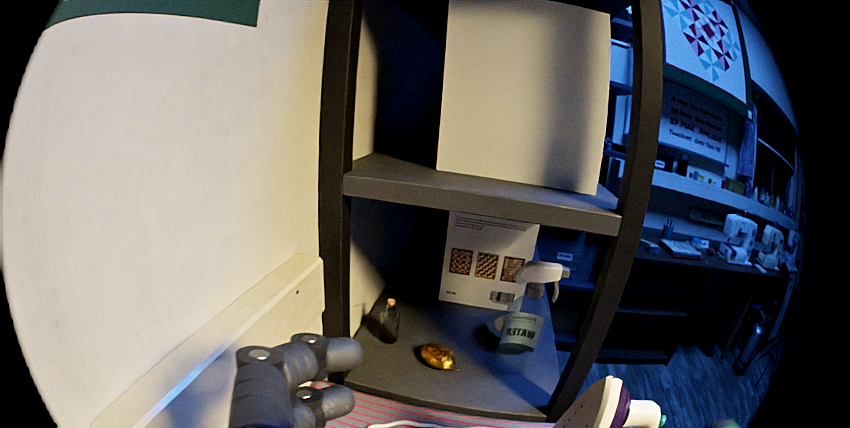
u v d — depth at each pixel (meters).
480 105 0.504
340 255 0.516
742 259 1.338
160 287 0.230
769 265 1.232
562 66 0.449
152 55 0.181
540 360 0.670
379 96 0.684
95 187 0.156
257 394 0.098
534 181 0.513
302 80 0.402
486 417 0.494
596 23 0.408
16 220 0.075
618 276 0.413
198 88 0.241
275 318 0.350
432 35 1.034
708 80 1.329
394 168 0.541
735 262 1.360
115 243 0.180
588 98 0.450
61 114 0.111
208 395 0.238
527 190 0.474
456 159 0.539
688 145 1.717
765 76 1.014
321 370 0.159
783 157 1.252
